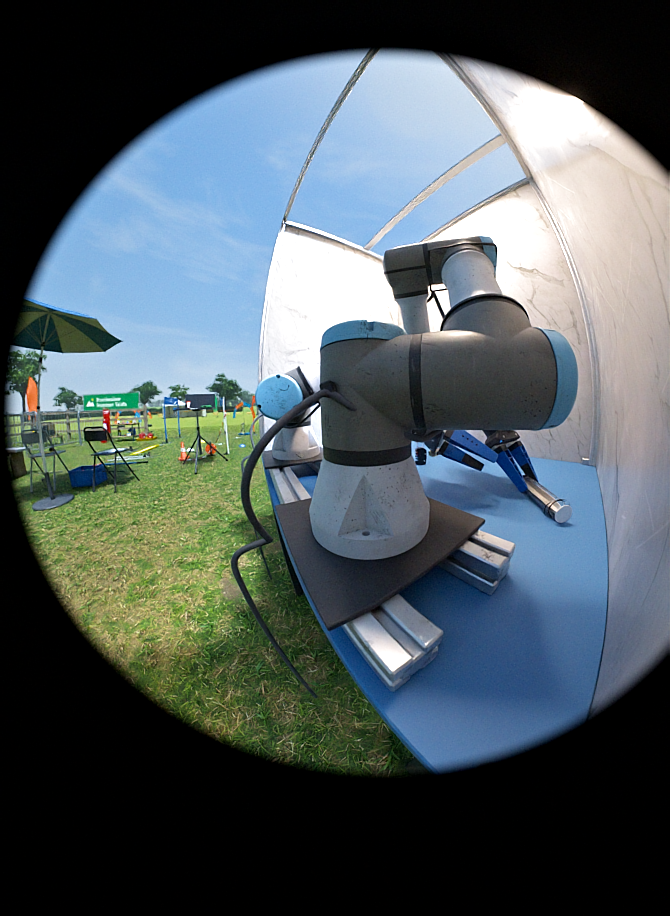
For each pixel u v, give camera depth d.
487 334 0.121
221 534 0.978
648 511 0.063
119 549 0.479
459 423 0.139
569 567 0.118
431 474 0.452
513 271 0.501
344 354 0.147
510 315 0.123
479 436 0.672
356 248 0.833
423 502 0.168
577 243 0.216
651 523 0.055
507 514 0.245
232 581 0.631
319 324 0.759
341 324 0.148
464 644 0.077
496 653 0.064
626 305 0.102
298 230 0.648
